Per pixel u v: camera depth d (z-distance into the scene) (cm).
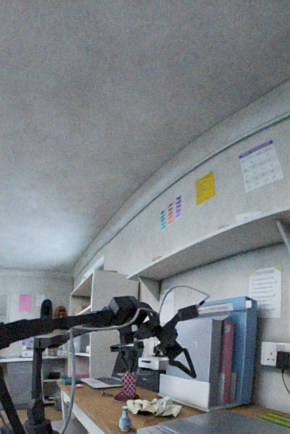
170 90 38.7
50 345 75.2
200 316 83.9
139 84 35.1
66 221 167.9
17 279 282.8
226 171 75.0
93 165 95.8
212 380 71.5
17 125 44.5
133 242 157.2
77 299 197.6
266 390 79.3
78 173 101.9
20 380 282.1
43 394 311.9
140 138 74.0
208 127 62.2
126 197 138.9
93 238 211.6
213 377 71.6
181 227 109.0
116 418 61.3
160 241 127.1
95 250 234.4
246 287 81.6
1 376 30.1
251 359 77.1
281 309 70.4
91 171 102.0
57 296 328.9
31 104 34.7
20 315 299.3
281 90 27.6
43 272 301.7
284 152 48.1
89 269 260.2
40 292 310.5
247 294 81.7
